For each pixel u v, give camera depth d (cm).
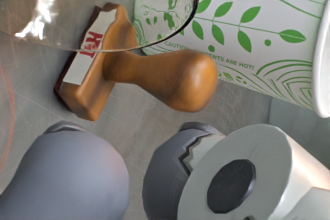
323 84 46.3
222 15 42.6
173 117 53.0
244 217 13.2
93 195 13.2
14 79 36.8
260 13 41.5
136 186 50.3
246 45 42.0
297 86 41.4
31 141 39.0
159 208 15.7
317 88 40.5
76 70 39.5
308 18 40.2
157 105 50.5
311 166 13.6
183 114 54.3
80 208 13.1
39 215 13.1
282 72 41.4
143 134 49.6
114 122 46.0
